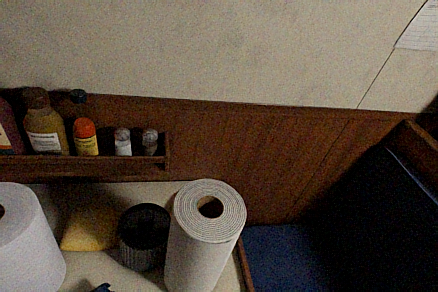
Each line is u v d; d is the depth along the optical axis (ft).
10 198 1.377
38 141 1.771
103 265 1.941
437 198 2.234
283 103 2.184
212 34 1.696
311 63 1.969
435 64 2.182
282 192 3.097
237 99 2.075
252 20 1.679
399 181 2.481
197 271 1.505
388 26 1.869
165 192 2.495
